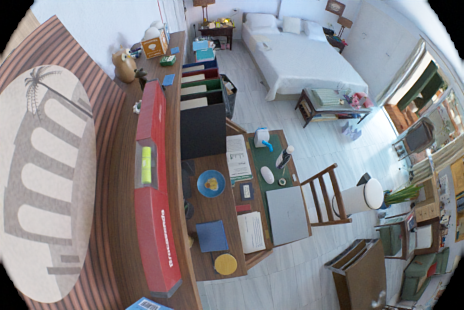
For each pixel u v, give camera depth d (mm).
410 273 729
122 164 210
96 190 168
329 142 1907
